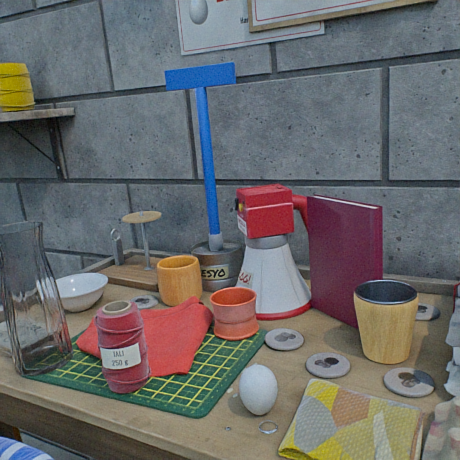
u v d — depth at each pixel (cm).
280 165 94.1
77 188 124.4
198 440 52.2
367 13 79.1
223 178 101.5
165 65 101.0
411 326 61.4
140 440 55.3
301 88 87.9
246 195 76.4
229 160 99.6
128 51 104.8
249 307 71.1
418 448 47.4
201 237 108.8
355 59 81.9
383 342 61.6
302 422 50.7
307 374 62.3
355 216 67.9
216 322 73.0
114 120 112.1
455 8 72.9
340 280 73.6
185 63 98.5
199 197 106.0
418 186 82.9
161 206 112.1
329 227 73.2
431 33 75.3
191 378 63.2
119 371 59.3
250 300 71.0
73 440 68.0
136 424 55.8
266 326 76.2
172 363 65.6
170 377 63.9
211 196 90.5
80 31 110.0
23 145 130.2
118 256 106.1
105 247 125.3
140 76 105.0
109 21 105.1
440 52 75.7
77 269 133.2
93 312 87.7
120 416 57.5
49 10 113.4
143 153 110.5
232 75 82.4
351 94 83.8
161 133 106.4
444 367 61.2
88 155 119.3
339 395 55.2
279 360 66.2
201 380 62.5
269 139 93.8
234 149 98.3
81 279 94.5
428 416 52.6
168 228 112.9
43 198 132.1
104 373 61.0
